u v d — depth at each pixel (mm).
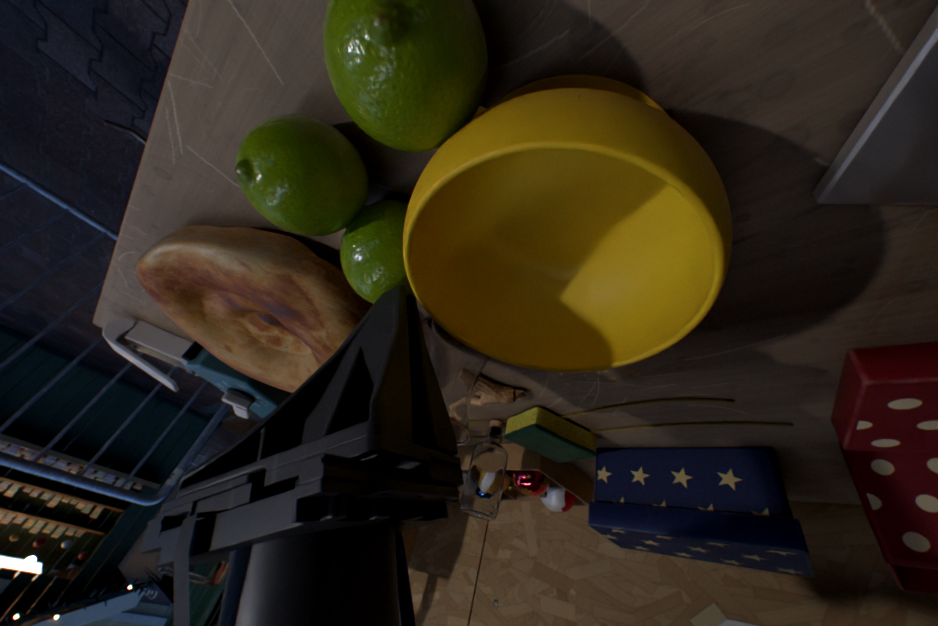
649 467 360
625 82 132
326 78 157
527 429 350
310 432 146
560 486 456
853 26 108
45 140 1467
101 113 1290
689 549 333
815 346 211
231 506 119
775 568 312
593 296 196
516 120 101
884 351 196
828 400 246
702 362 246
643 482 354
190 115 189
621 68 129
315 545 110
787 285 183
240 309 292
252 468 126
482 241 194
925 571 265
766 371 238
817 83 120
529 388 335
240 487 121
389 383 126
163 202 251
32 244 2220
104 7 996
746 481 306
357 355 154
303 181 146
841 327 195
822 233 158
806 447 300
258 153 141
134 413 1567
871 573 334
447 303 188
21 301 3111
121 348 413
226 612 105
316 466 96
